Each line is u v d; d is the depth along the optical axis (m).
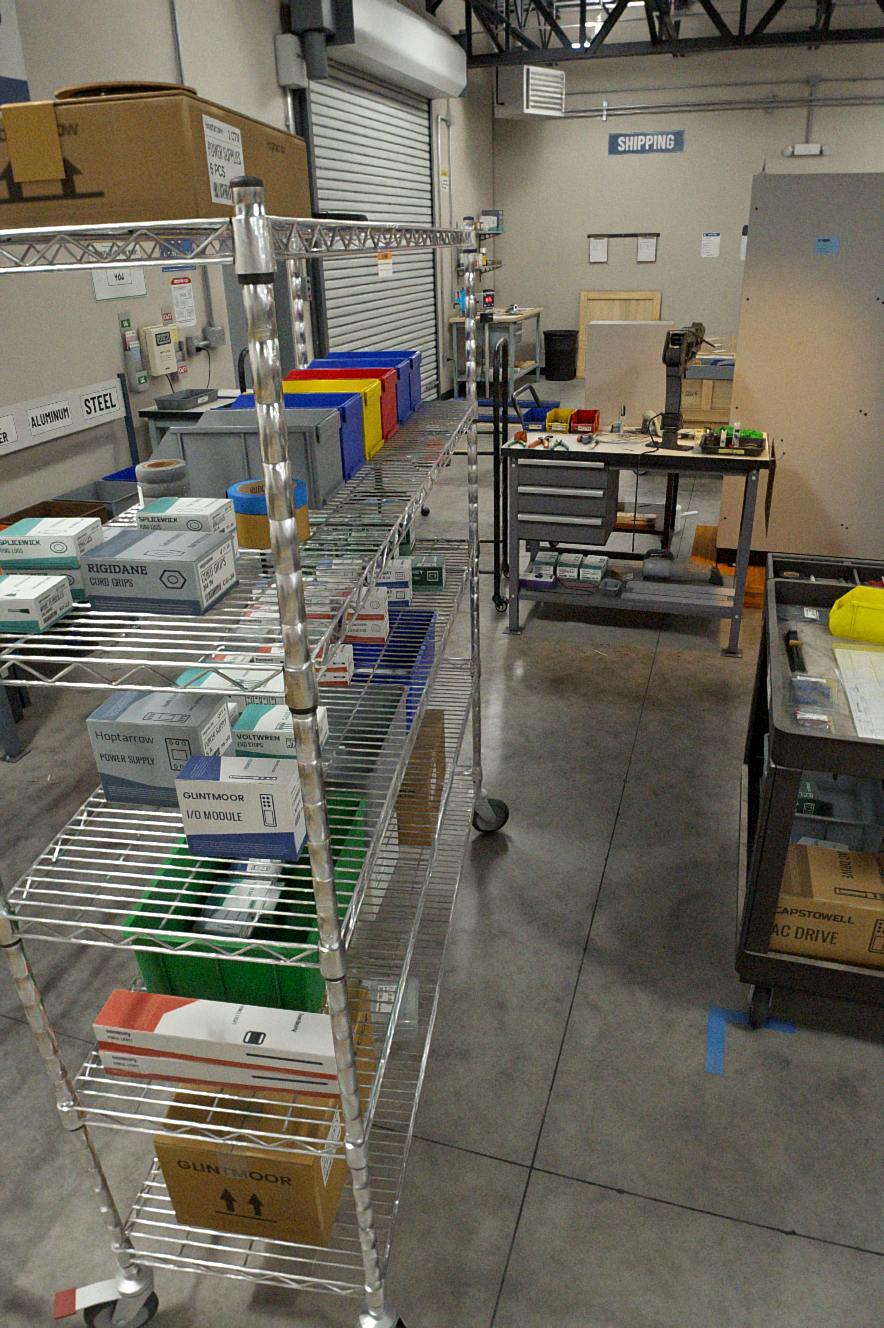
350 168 6.898
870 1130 1.781
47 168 0.725
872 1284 1.504
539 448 3.692
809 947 1.859
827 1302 1.482
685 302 10.816
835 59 9.263
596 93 10.115
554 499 3.795
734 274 10.511
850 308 3.874
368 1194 1.205
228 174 0.794
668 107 9.956
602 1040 2.022
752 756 2.581
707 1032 2.030
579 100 10.201
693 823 2.761
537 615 4.306
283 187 0.964
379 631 1.730
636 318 11.018
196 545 0.975
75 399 4.262
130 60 4.417
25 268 0.704
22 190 0.736
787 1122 1.809
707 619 4.205
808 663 2.038
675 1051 1.986
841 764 1.627
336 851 1.649
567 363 11.099
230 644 0.892
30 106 0.705
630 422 4.368
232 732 1.339
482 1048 2.013
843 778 2.483
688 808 2.834
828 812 2.428
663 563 4.079
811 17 9.162
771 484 3.595
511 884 2.528
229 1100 1.375
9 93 3.710
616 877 2.541
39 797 2.991
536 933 2.346
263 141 0.890
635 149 10.247
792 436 4.185
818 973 1.846
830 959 1.858
